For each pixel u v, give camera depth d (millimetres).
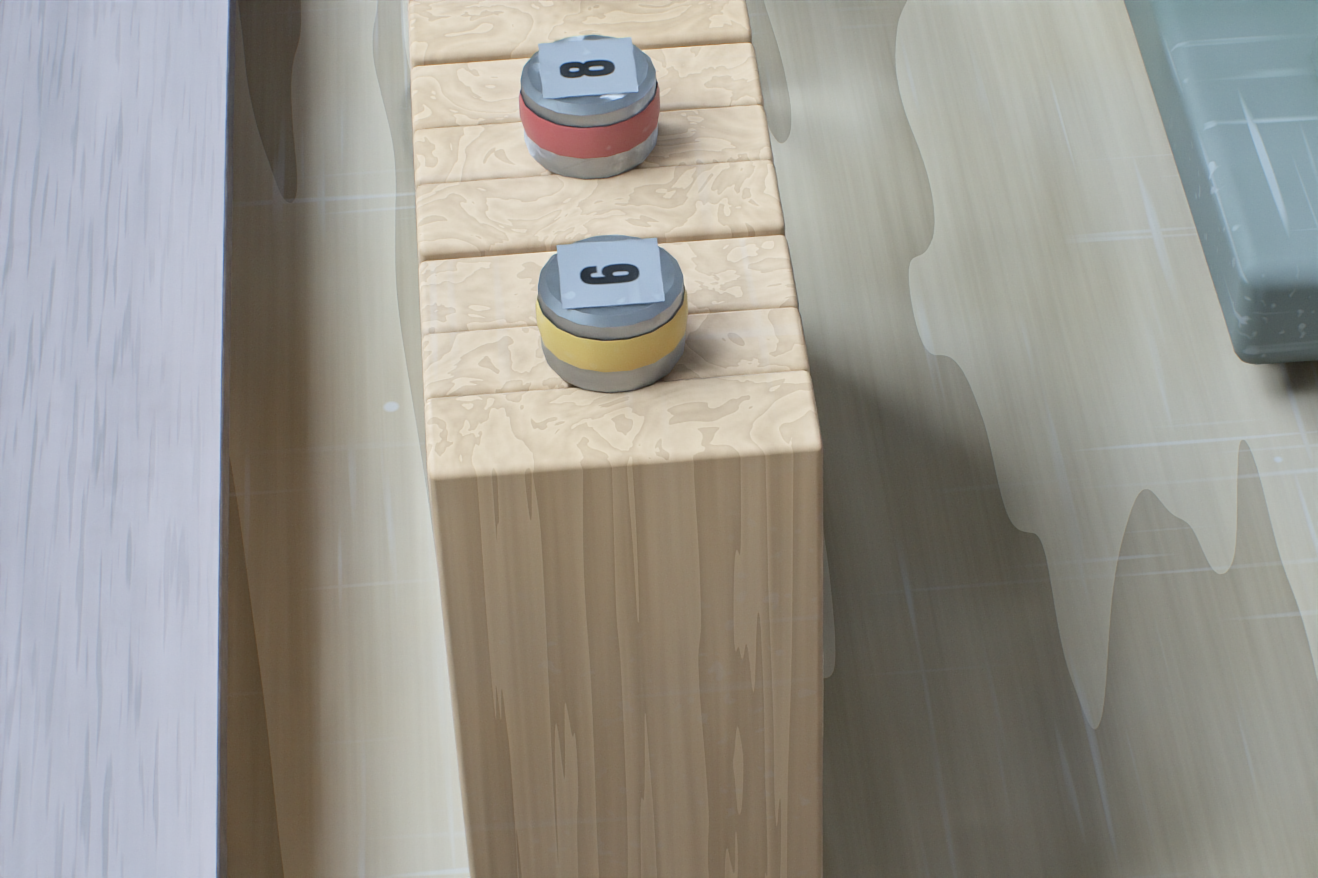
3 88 625
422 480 598
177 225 594
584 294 429
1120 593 573
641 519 431
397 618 573
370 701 559
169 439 553
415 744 551
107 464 549
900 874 529
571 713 453
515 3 497
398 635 570
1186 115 625
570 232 458
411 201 655
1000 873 528
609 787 463
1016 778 543
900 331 624
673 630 444
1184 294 629
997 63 683
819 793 467
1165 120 645
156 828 491
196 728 506
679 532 433
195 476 546
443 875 531
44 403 560
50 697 511
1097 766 544
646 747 458
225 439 558
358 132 672
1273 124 617
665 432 428
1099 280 633
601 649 446
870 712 554
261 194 658
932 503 590
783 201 652
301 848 536
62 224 595
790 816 470
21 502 543
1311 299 590
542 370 437
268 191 659
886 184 655
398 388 616
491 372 437
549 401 433
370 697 559
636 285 430
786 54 687
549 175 467
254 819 540
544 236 457
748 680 452
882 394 611
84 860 487
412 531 588
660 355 432
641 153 467
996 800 539
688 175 466
